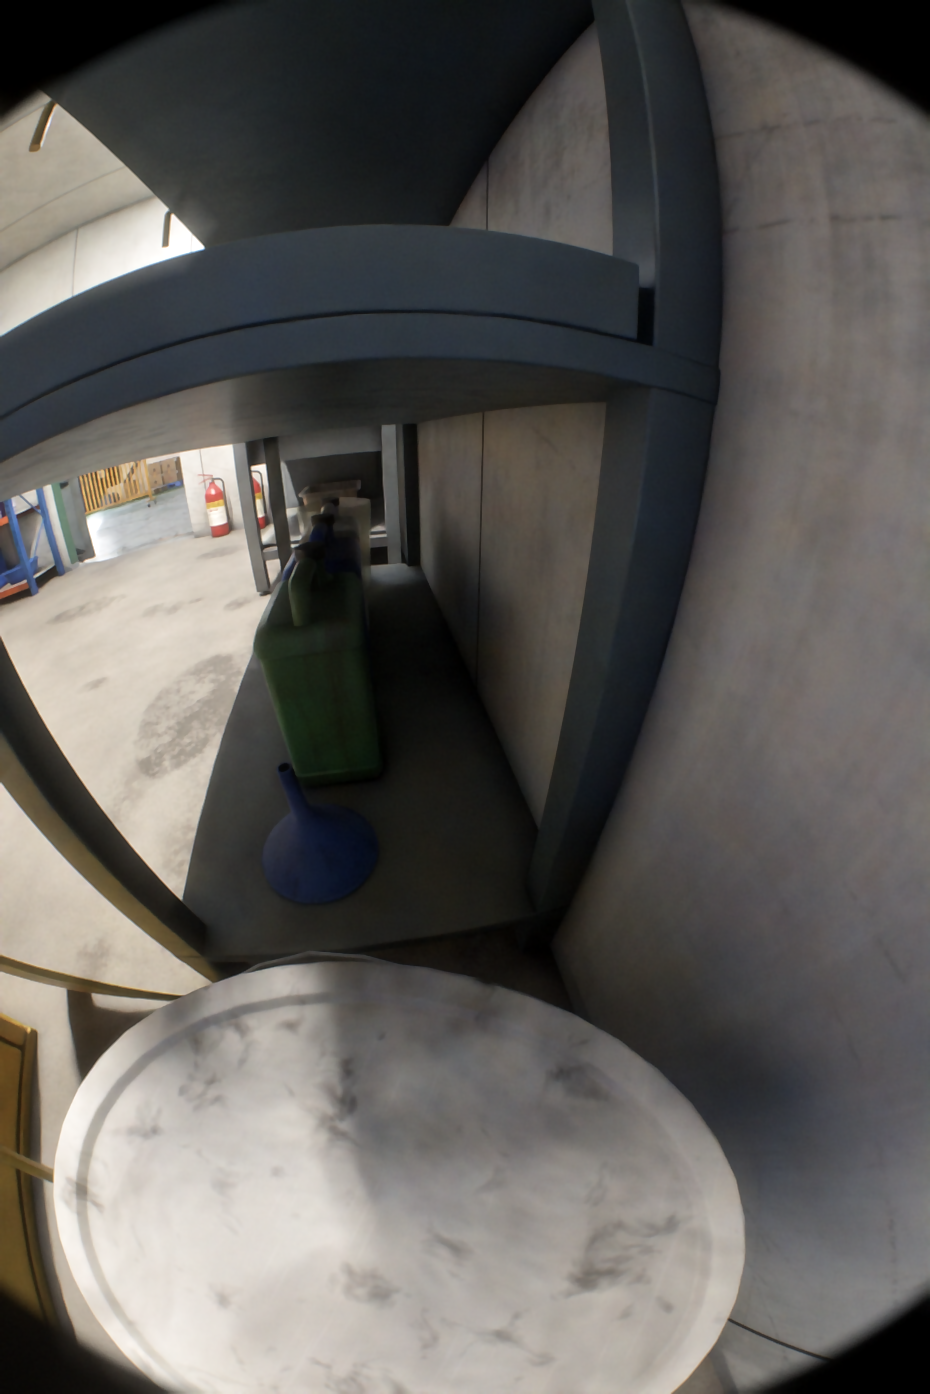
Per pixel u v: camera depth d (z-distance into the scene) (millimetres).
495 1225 76
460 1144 107
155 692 976
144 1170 67
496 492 488
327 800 539
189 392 109
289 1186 82
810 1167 77
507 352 122
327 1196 82
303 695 463
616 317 117
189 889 409
